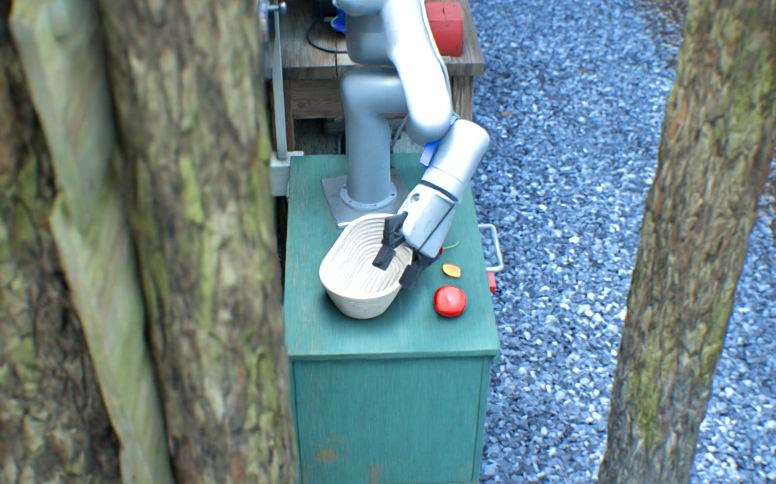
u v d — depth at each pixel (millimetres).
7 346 984
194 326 1019
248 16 863
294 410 2124
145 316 1111
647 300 1525
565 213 3372
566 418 2691
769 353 2832
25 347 991
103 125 898
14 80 872
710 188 1354
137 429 1034
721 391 2729
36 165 923
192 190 914
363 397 2102
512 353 2881
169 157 900
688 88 1317
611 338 2904
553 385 2776
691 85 1311
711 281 1448
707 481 2503
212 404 1079
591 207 3389
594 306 3015
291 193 2421
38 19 737
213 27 832
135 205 971
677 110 1355
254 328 1030
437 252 1903
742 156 1316
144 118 877
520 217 3357
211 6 824
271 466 1161
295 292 2153
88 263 870
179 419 1124
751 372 2786
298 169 2496
